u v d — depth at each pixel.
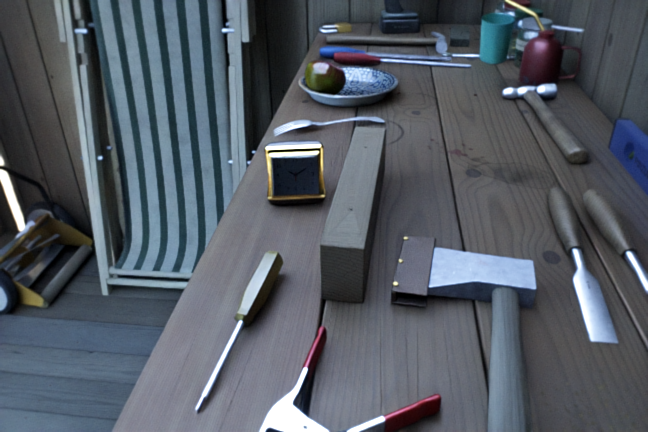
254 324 0.530
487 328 0.519
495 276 0.547
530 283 0.535
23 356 1.679
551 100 1.057
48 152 2.045
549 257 0.615
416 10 1.636
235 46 1.584
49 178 2.108
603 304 0.535
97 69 1.736
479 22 1.633
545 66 1.105
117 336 1.753
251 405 0.447
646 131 0.836
